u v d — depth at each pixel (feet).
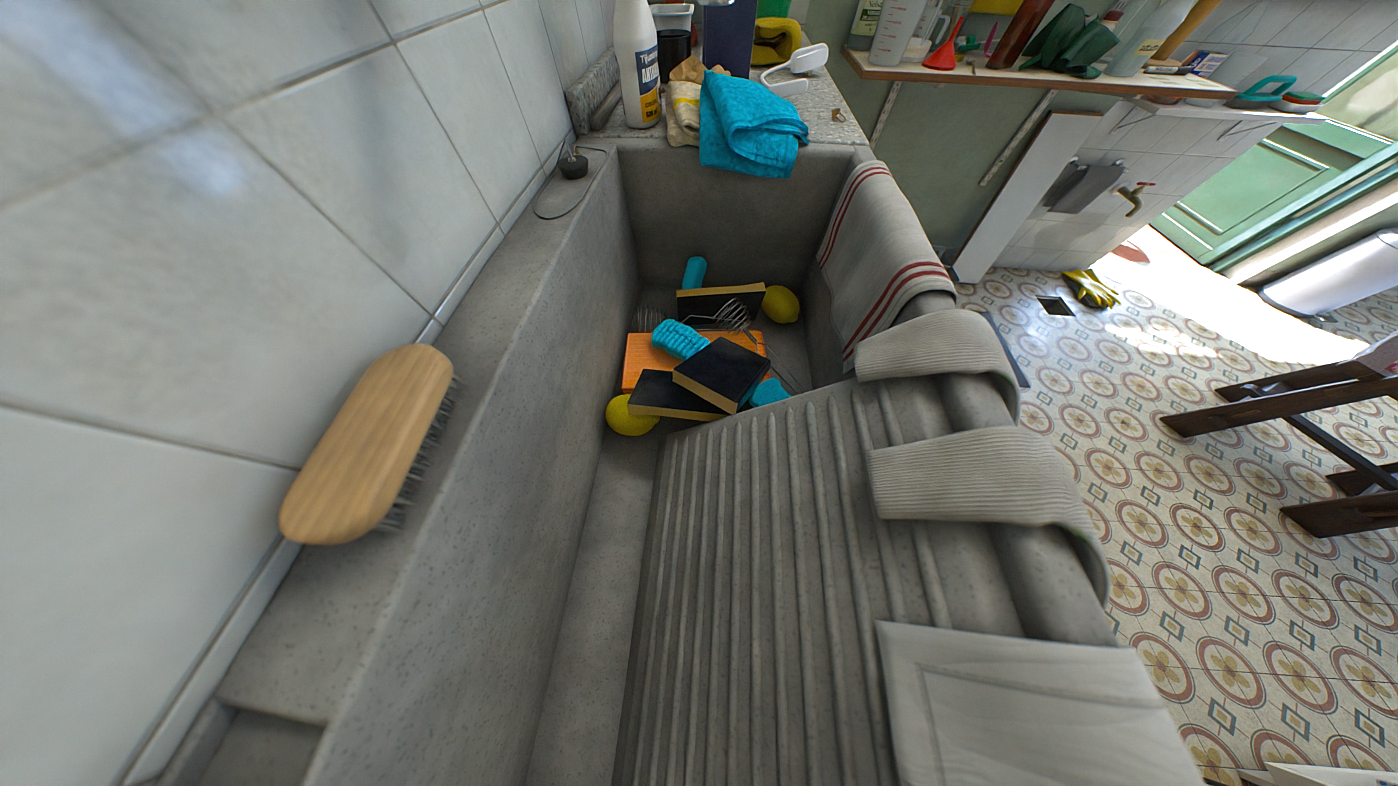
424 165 0.813
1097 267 5.390
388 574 0.573
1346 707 2.338
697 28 3.207
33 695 0.339
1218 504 3.214
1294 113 2.983
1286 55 2.869
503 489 0.871
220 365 0.480
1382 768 2.152
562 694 1.190
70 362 0.354
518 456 0.938
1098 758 0.431
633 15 1.319
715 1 0.591
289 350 0.568
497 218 1.122
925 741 0.550
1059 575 0.557
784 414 1.156
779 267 2.175
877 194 1.267
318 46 0.564
